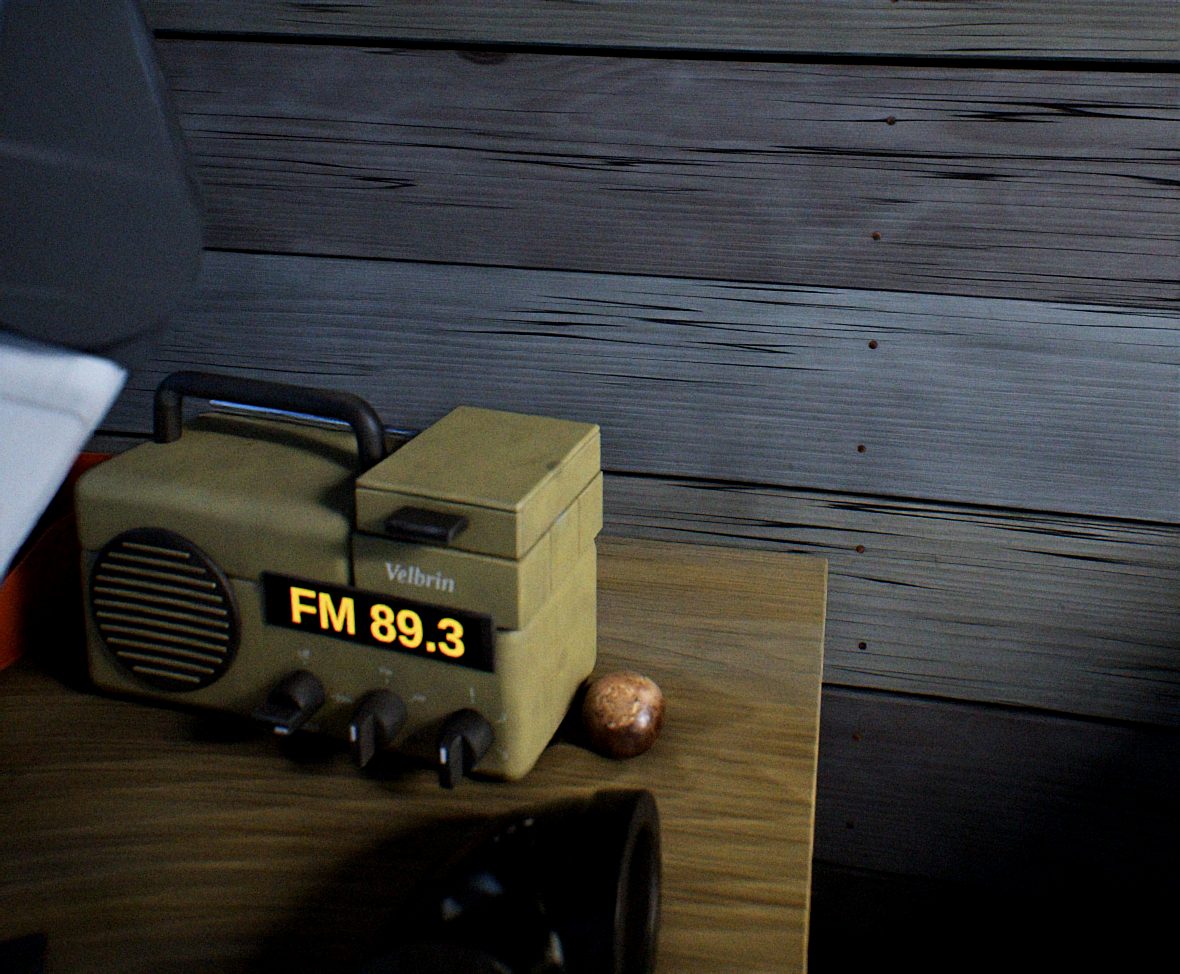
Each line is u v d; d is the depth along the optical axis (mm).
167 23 806
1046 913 877
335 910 474
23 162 300
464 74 780
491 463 537
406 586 521
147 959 464
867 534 821
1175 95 709
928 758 860
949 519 807
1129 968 875
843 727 866
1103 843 854
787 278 781
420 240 818
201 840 513
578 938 386
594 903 390
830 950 919
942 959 903
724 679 631
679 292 796
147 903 486
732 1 738
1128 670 815
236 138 821
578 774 551
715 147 765
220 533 550
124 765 562
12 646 645
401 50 785
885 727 860
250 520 544
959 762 857
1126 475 778
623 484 843
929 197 750
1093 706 827
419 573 517
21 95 297
